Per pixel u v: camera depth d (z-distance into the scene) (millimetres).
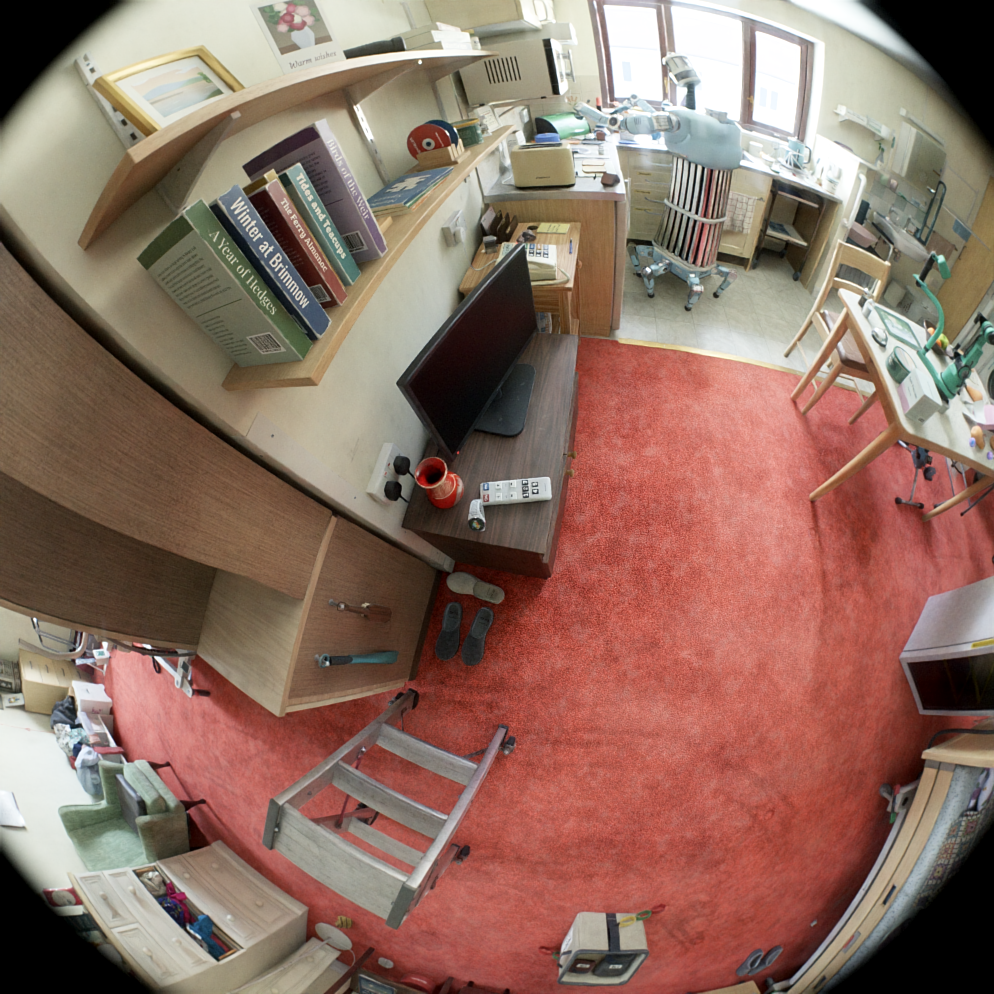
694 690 1065
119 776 772
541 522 916
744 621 1118
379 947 628
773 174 1090
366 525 935
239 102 128
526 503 946
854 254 782
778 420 1408
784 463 1320
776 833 630
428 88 612
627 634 1224
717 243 1408
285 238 300
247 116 192
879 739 618
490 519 949
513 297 881
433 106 675
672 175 1210
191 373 362
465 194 1044
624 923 544
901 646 766
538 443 1012
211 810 1084
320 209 322
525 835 941
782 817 663
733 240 1701
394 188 558
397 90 511
